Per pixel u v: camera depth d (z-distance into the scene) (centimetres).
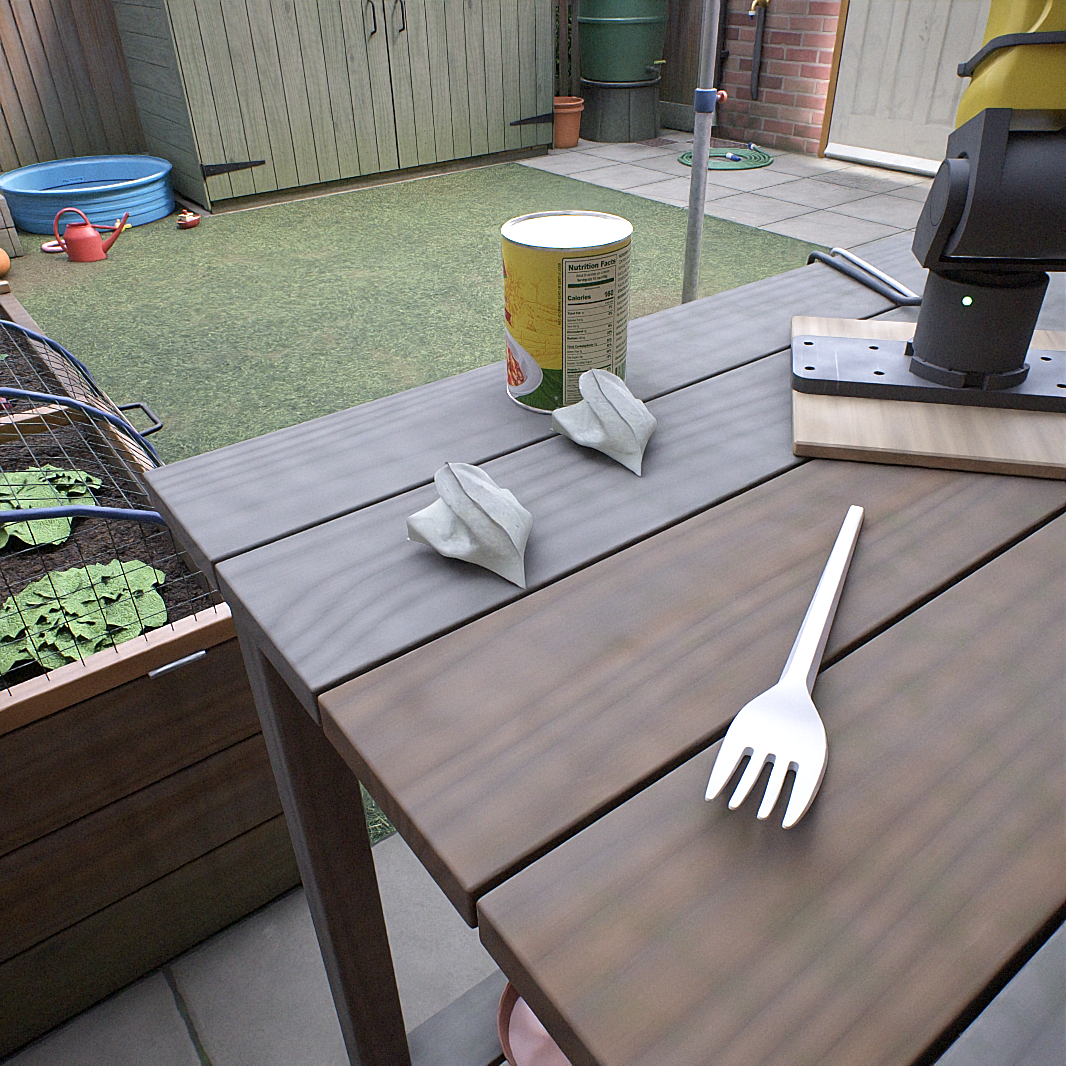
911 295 69.1
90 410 112.6
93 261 369.3
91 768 95.3
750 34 511.6
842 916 26.5
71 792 95.1
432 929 118.2
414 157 473.3
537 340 52.0
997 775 30.7
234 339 294.2
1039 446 47.8
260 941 117.3
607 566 41.3
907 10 437.8
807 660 33.8
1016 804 29.7
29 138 447.3
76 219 398.3
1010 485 46.4
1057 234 44.9
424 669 35.8
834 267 76.0
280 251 375.6
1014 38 42.9
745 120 534.5
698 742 32.4
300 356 281.0
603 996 24.7
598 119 546.7
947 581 40.0
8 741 88.2
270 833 115.9
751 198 431.1
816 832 29.0
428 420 54.1
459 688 34.8
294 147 433.8
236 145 417.5
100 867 101.8
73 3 433.6
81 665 91.3
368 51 434.9
